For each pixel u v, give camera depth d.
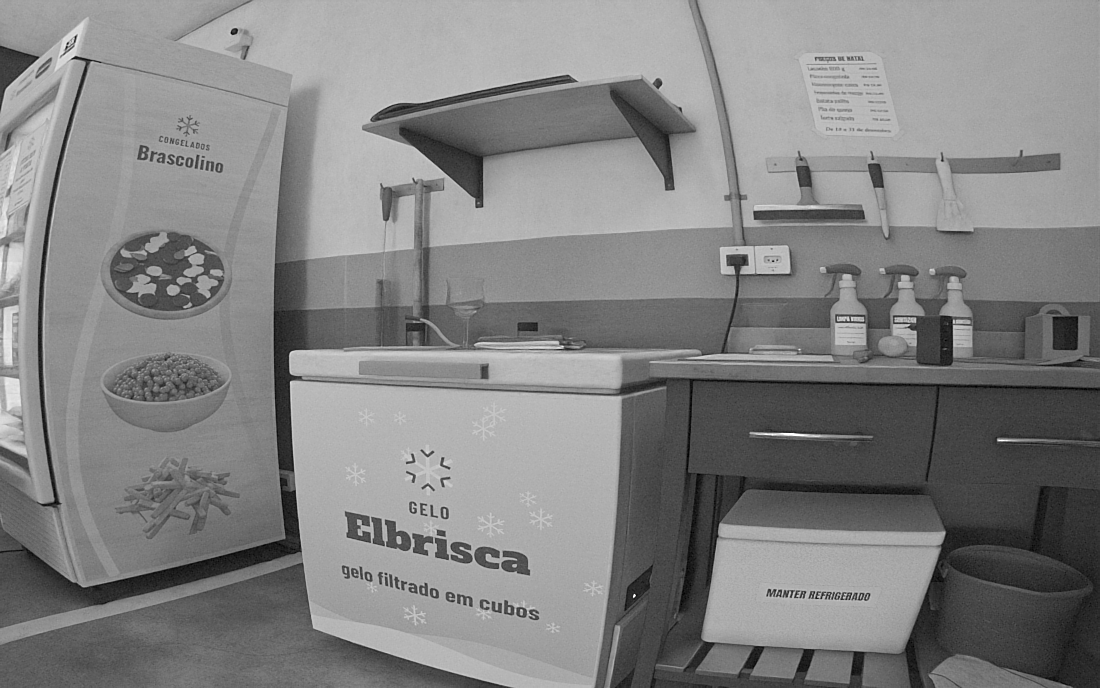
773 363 0.809
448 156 1.560
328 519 1.247
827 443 0.786
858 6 1.092
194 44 2.474
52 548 1.387
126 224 1.462
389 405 1.148
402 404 1.133
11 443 1.623
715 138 1.349
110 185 1.402
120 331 1.476
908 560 0.801
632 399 0.969
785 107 1.245
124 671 1.049
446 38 1.720
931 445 0.717
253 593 1.634
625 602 1.020
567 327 1.578
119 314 1.471
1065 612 0.678
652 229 1.452
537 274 1.613
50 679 0.963
